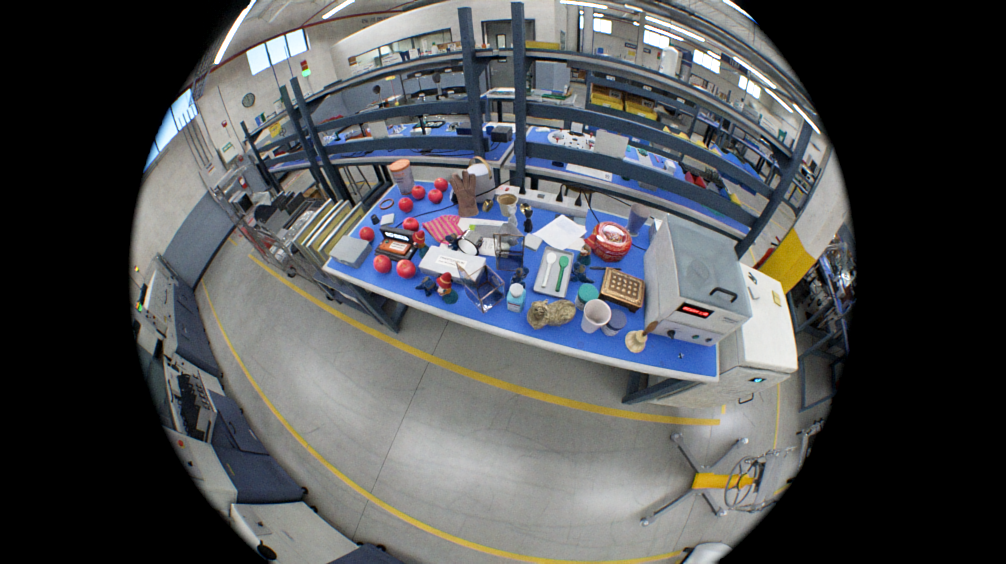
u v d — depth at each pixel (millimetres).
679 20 2009
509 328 793
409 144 1432
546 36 2710
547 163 1352
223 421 792
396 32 3047
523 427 1290
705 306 514
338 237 1220
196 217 2006
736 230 988
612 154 1070
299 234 1224
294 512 585
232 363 1463
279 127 3363
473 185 997
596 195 2542
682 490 805
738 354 564
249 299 1975
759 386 575
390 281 934
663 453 1030
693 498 724
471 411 1369
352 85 1216
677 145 843
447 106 1137
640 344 680
